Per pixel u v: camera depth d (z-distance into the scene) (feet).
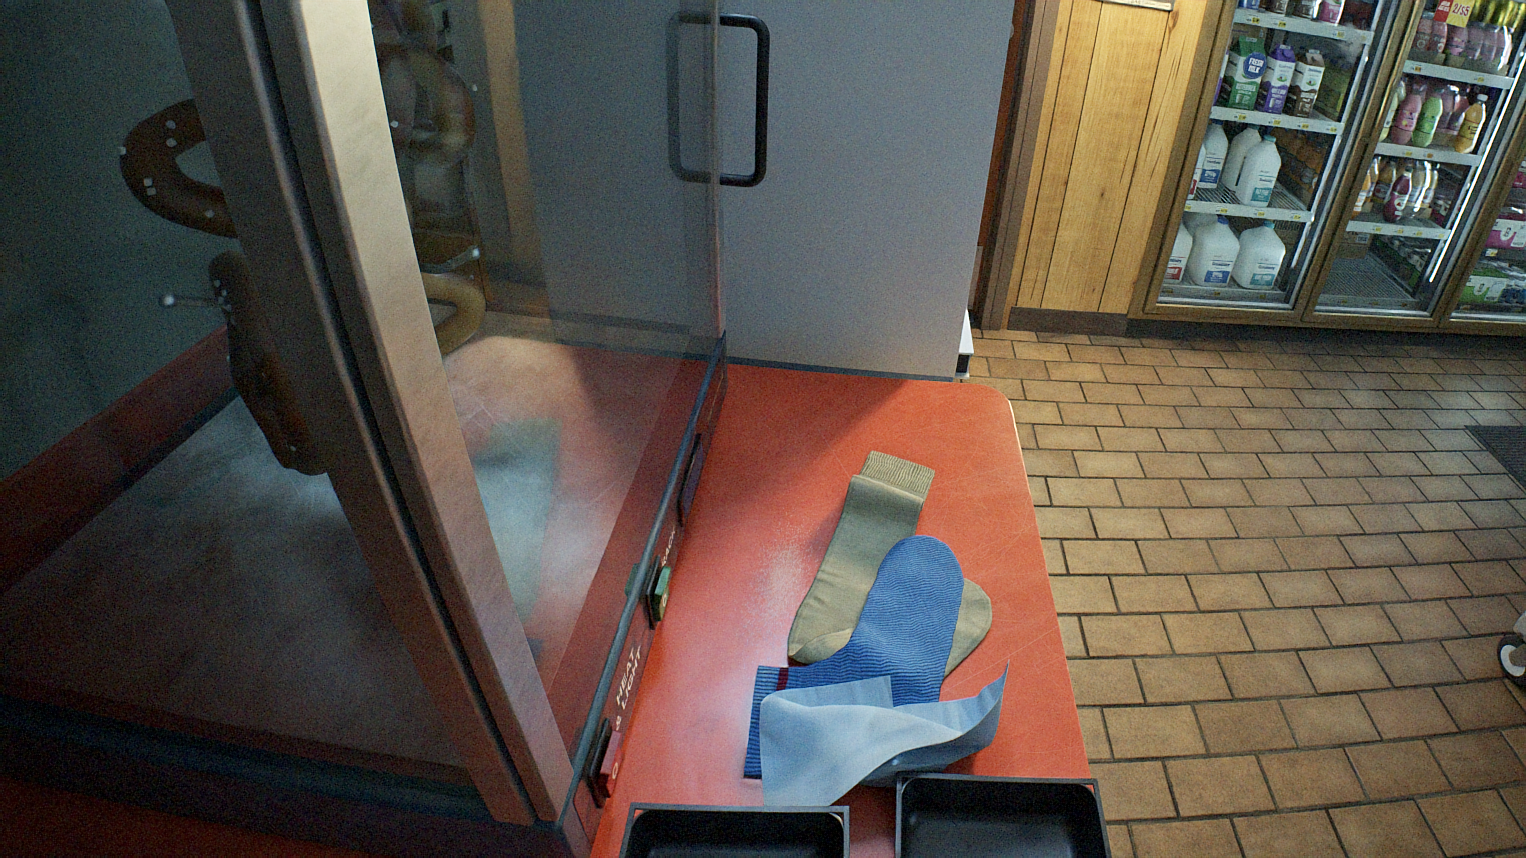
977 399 2.287
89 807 0.915
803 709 1.256
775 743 1.213
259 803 0.865
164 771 0.836
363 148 0.465
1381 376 7.470
